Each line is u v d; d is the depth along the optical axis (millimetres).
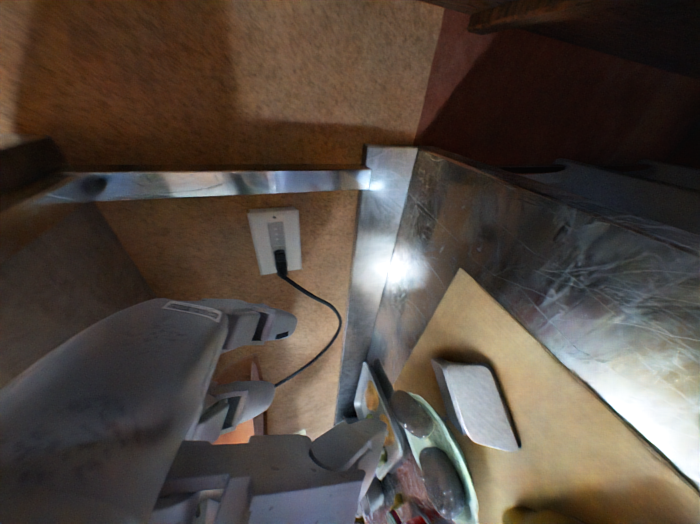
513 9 232
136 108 228
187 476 54
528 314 223
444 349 347
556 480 217
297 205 350
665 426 149
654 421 154
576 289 184
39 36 184
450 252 311
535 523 196
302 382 712
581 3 186
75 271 221
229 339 120
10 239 149
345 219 397
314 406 867
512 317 237
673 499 148
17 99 199
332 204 370
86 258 236
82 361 51
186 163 269
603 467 181
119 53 203
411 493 548
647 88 459
